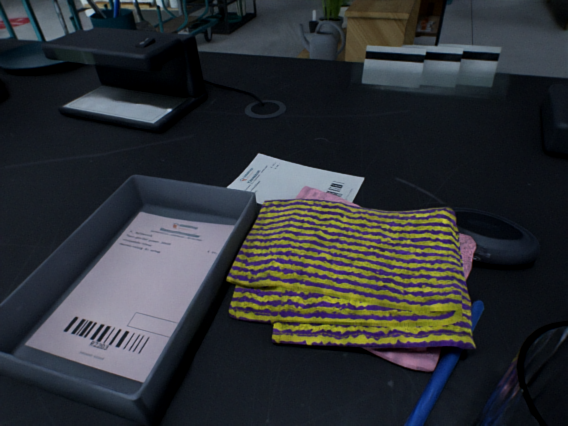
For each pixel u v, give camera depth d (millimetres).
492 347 259
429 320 239
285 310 267
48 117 574
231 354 266
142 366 253
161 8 4296
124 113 537
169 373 234
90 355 261
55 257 295
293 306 268
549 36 3493
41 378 232
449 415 228
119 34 534
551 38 3449
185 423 232
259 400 241
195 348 265
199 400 243
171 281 307
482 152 440
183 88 561
